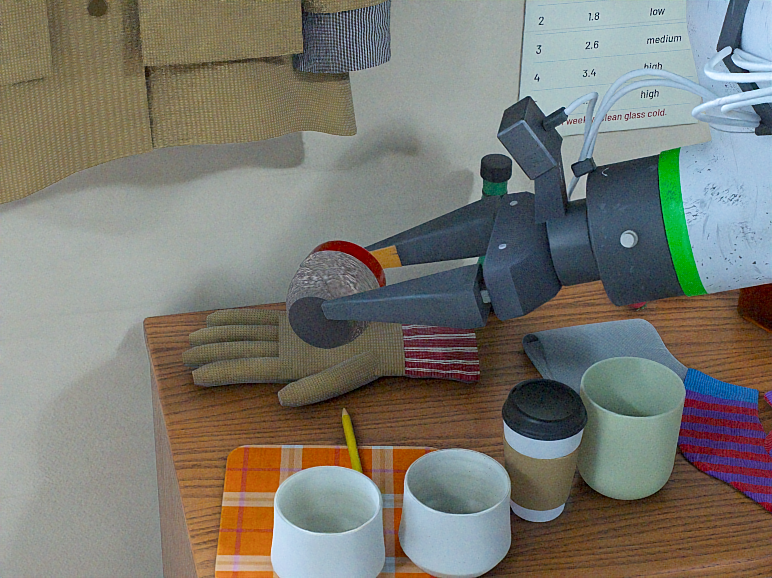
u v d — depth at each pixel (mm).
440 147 1639
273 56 1429
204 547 1377
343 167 1626
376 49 1453
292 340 1564
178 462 1464
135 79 1419
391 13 1552
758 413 1536
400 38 1567
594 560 1374
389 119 1610
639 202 1195
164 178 1589
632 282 1209
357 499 1356
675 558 1378
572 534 1399
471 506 1391
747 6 1088
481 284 1234
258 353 1557
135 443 1744
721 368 1591
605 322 1621
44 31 1349
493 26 1582
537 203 1232
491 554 1333
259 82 1431
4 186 1408
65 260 1612
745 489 1444
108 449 1740
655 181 1198
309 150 1608
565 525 1407
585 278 1242
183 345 1603
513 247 1226
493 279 1216
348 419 1499
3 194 1412
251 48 1398
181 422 1508
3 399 1679
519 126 1195
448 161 1649
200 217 1620
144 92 1428
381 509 1311
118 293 1645
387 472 1453
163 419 1519
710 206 1176
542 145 1200
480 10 1571
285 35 1399
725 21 1106
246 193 1618
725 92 1148
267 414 1520
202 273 1654
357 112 1598
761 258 1179
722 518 1419
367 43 1446
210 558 1366
